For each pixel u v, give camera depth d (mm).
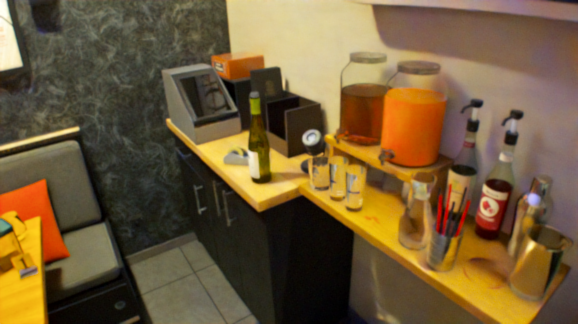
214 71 1746
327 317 1654
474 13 822
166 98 1914
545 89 734
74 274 1434
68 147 1557
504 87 816
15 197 1423
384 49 1101
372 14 1098
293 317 1494
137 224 2042
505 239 891
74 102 1647
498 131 862
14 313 879
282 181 1263
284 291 1392
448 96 959
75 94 1637
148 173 2006
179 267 2117
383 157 942
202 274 2061
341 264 1553
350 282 1654
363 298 1605
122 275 1556
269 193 1193
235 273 1721
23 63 1421
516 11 628
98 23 1584
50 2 1375
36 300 928
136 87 1799
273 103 1465
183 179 2086
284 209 1227
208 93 1643
